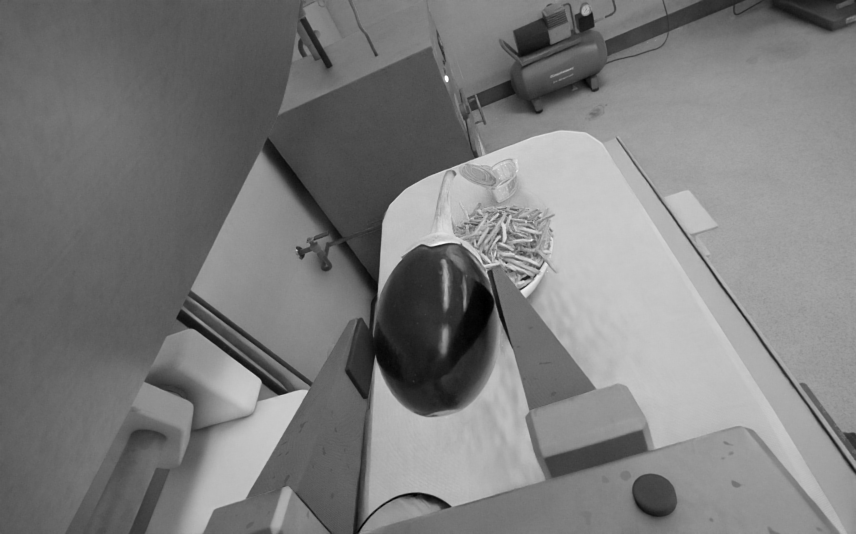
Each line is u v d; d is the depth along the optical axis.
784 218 1.533
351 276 1.734
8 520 0.180
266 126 0.555
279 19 0.485
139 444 0.503
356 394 0.152
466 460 0.412
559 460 0.082
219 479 0.571
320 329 1.394
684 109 2.147
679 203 0.806
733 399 0.362
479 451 0.413
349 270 1.734
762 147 1.791
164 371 0.536
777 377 0.526
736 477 0.064
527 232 0.491
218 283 1.031
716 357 0.389
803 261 1.403
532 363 0.110
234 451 0.593
